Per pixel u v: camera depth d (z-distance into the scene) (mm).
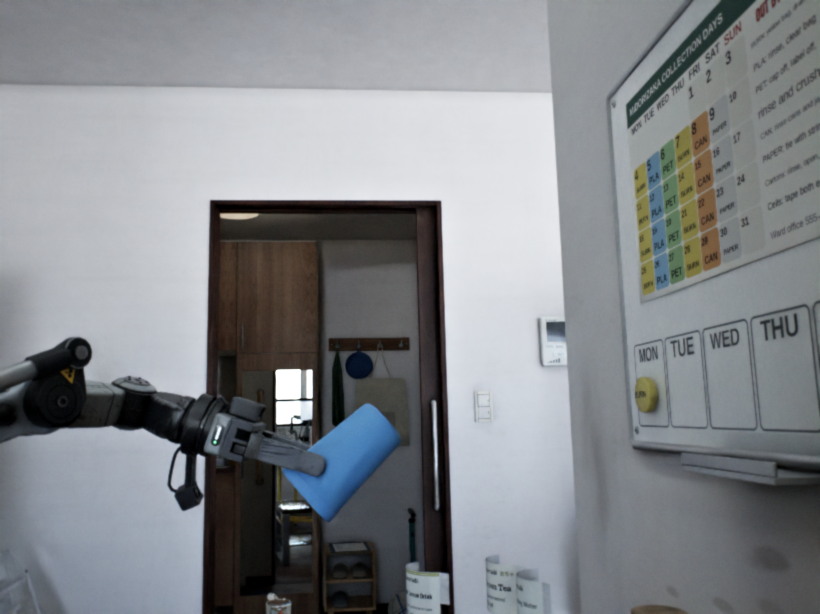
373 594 3978
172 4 2288
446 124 2926
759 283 507
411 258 4595
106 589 2553
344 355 4466
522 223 2888
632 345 730
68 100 2813
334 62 2687
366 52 2618
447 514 2684
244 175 2825
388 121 2908
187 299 2733
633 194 722
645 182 693
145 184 2787
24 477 2588
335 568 4210
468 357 2787
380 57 2657
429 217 2906
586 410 897
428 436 2771
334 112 2895
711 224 570
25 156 2766
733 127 537
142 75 2755
